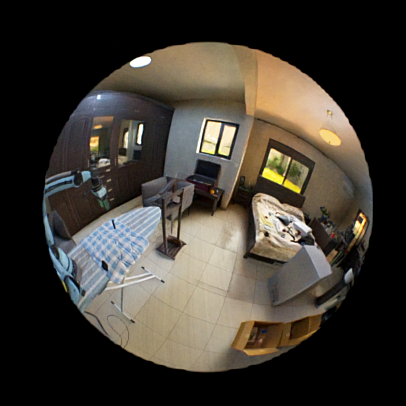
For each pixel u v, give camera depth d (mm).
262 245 1361
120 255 416
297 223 1861
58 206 442
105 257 360
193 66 567
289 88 501
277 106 1197
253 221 2126
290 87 465
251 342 420
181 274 1223
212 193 2388
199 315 788
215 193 2385
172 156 2861
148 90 1191
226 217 2619
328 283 928
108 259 361
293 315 648
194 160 2712
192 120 2222
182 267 1318
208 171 2669
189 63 481
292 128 1794
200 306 893
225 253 1690
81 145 623
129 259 424
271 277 1208
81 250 289
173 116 2286
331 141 546
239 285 1210
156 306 758
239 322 728
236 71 598
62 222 384
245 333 475
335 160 1472
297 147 2167
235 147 2240
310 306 658
